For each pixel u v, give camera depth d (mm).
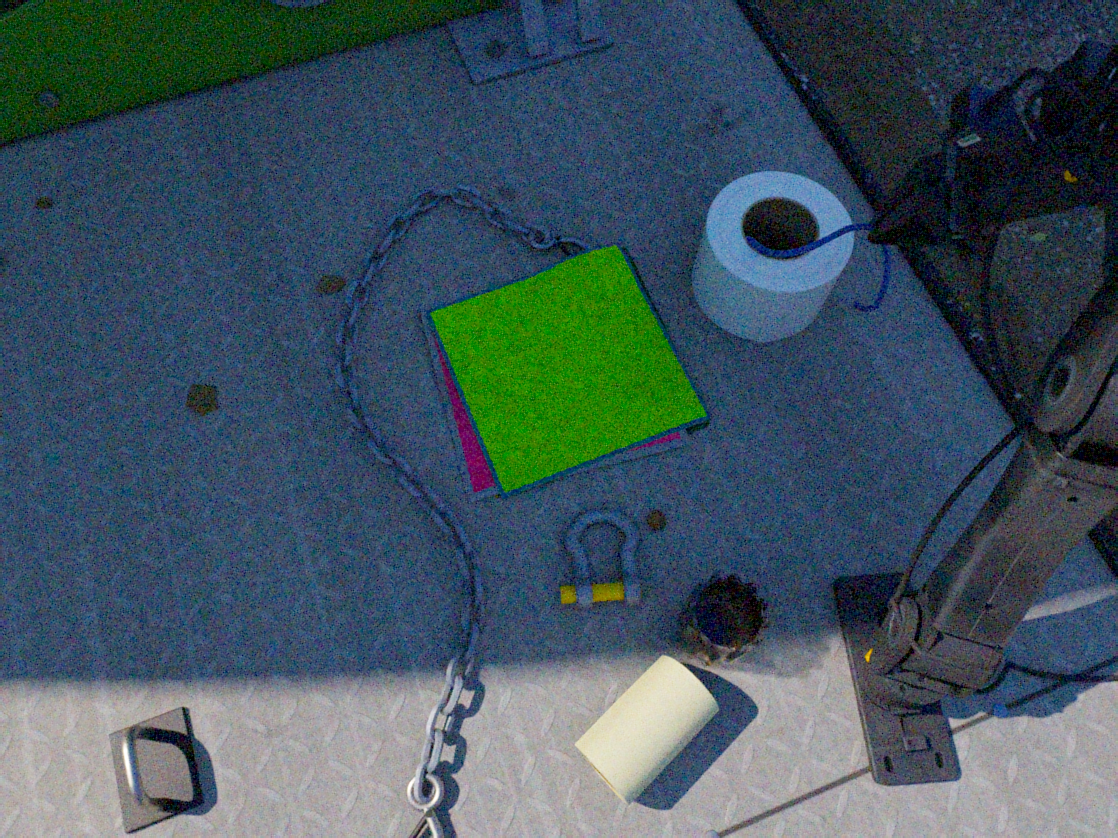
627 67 1112
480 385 913
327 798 758
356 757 772
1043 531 590
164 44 1009
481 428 892
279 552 849
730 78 1104
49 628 819
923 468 886
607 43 1117
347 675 801
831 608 827
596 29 1105
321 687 797
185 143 1060
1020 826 750
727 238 875
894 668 728
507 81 1102
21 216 1015
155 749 770
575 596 807
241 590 834
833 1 2527
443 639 815
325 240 1001
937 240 784
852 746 776
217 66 1061
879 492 875
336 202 1023
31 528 859
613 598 810
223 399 917
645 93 1094
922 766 760
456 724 784
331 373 930
